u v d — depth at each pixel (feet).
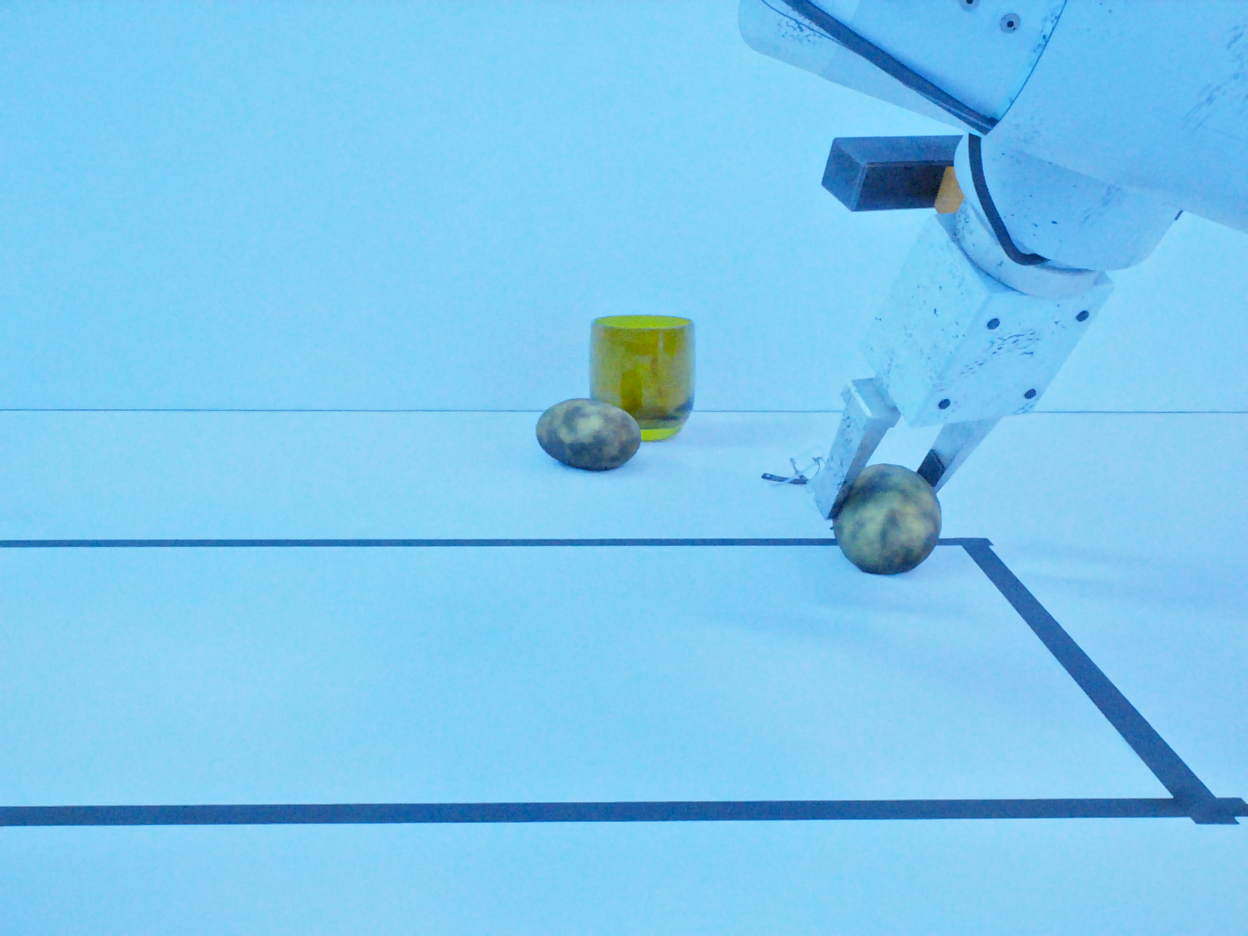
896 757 1.856
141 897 1.515
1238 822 1.689
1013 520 2.940
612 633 2.290
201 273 3.872
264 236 3.855
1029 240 2.104
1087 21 1.559
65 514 2.937
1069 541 2.799
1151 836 1.658
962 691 2.069
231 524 2.875
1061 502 3.079
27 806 1.709
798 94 3.805
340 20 3.738
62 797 1.733
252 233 3.852
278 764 1.824
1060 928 1.469
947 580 2.560
